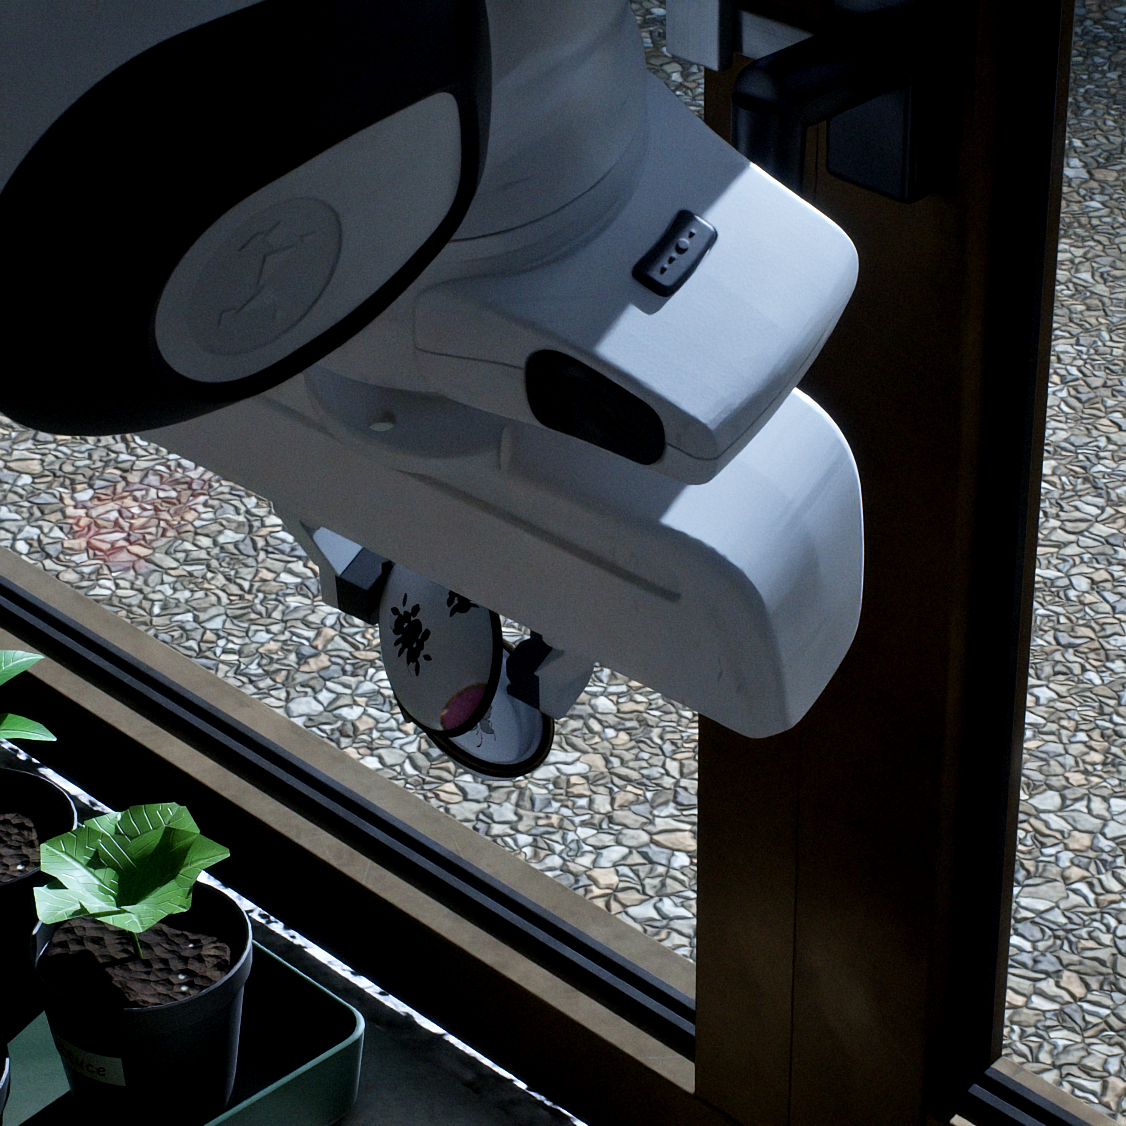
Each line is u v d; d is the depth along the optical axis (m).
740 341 0.675
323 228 0.587
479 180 0.617
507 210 0.658
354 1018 1.093
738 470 0.718
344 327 0.608
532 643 0.817
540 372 0.674
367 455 0.738
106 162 0.554
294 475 0.789
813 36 0.793
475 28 0.594
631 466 0.718
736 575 0.709
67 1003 1.048
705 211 0.688
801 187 0.792
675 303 0.676
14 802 1.151
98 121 0.553
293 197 0.575
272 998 1.126
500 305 0.667
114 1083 1.065
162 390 0.585
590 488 0.715
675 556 0.710
